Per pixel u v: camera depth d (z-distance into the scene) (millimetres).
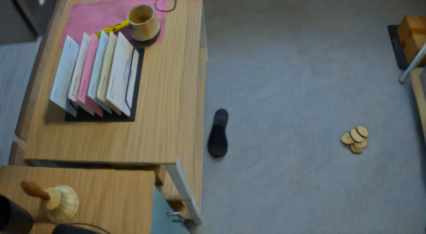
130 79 889
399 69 1951
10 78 771
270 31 2072
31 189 558
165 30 984
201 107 1726
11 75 774
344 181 1688
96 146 843
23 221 628
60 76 826
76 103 877
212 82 1934
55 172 721
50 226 672
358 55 1993
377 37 2049
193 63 1390
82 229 635
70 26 1003
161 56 947
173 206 1507
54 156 834
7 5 383
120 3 1032
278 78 1936
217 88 1918
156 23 919
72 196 687
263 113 1850
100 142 847
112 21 1002
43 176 717
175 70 927
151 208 693
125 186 706
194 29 1461
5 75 748
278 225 1612
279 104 1870
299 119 1831
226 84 1927
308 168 1721
